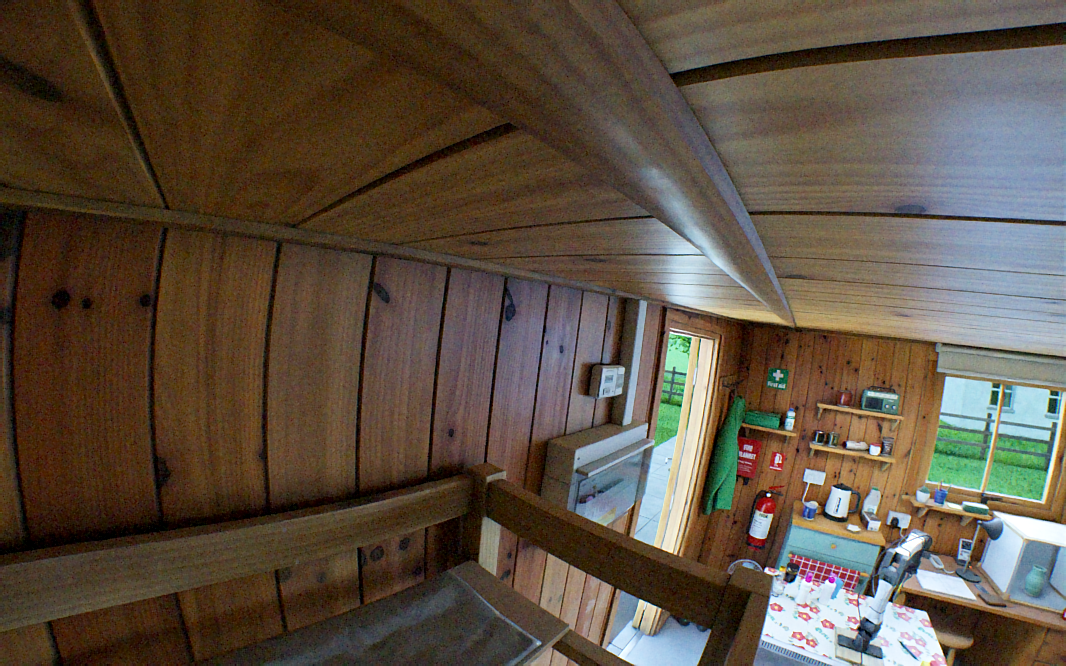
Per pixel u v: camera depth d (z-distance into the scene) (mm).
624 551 364
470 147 125
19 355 143
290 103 87
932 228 119
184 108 78
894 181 93
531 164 139
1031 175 59
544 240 301
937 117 56
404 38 51
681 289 602
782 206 144
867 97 60
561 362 722
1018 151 54
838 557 1645
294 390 341
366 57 70
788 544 1852
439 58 58
